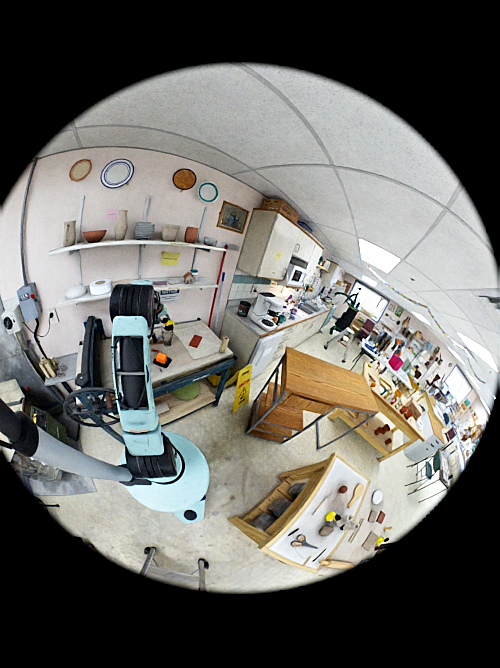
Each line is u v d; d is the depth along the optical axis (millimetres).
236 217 1181
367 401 901
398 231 504
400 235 524
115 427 973
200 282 1205
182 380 924
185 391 1444
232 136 328
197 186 794
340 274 4973
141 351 285
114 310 242
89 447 639
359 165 238
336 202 721
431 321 1659
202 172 724
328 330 4788
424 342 2914
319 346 3587
